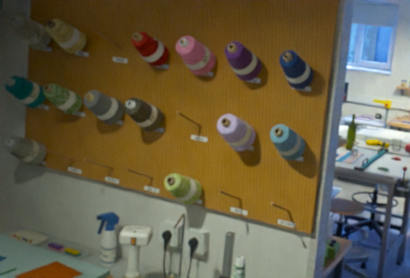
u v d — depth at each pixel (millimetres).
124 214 2281
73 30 2152
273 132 1793
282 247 2029
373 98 7231
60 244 2331
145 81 2154
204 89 2060
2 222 2540
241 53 1815
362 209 4174
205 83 2057
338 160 4100
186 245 2130
